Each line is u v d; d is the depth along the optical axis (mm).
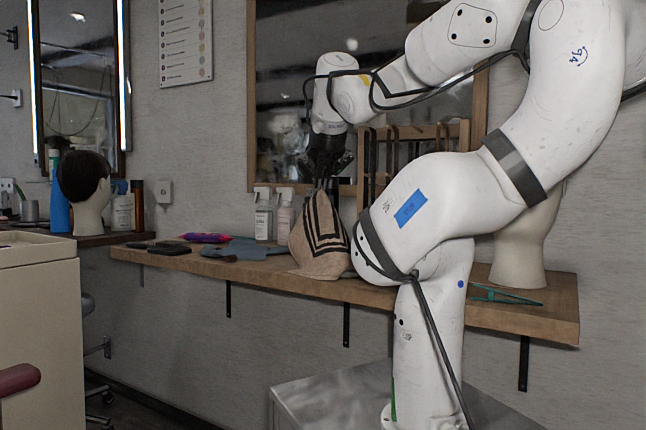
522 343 1021
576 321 622
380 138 1115
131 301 1866
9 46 2320
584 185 936
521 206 447
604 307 930
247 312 1500
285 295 1404
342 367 1303
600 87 345
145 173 1757
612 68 338
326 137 781
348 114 667
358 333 1265
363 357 1261
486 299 723
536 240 803
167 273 1722
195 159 1592
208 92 1534
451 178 407
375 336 1235
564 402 984
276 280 911
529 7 435
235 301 1528
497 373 1060
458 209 407
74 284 1095
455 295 533
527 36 448
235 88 1464
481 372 1080
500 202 433
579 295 954
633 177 889
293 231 942
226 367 1574
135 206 1694
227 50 1472
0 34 2202
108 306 1965
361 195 1153
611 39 332
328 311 1317
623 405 923
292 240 940
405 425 556
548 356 996
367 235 484
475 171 419
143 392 1843
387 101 679
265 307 1454
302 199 1343
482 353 1076
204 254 1089
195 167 1595
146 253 1146
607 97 349
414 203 432
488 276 909
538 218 762
